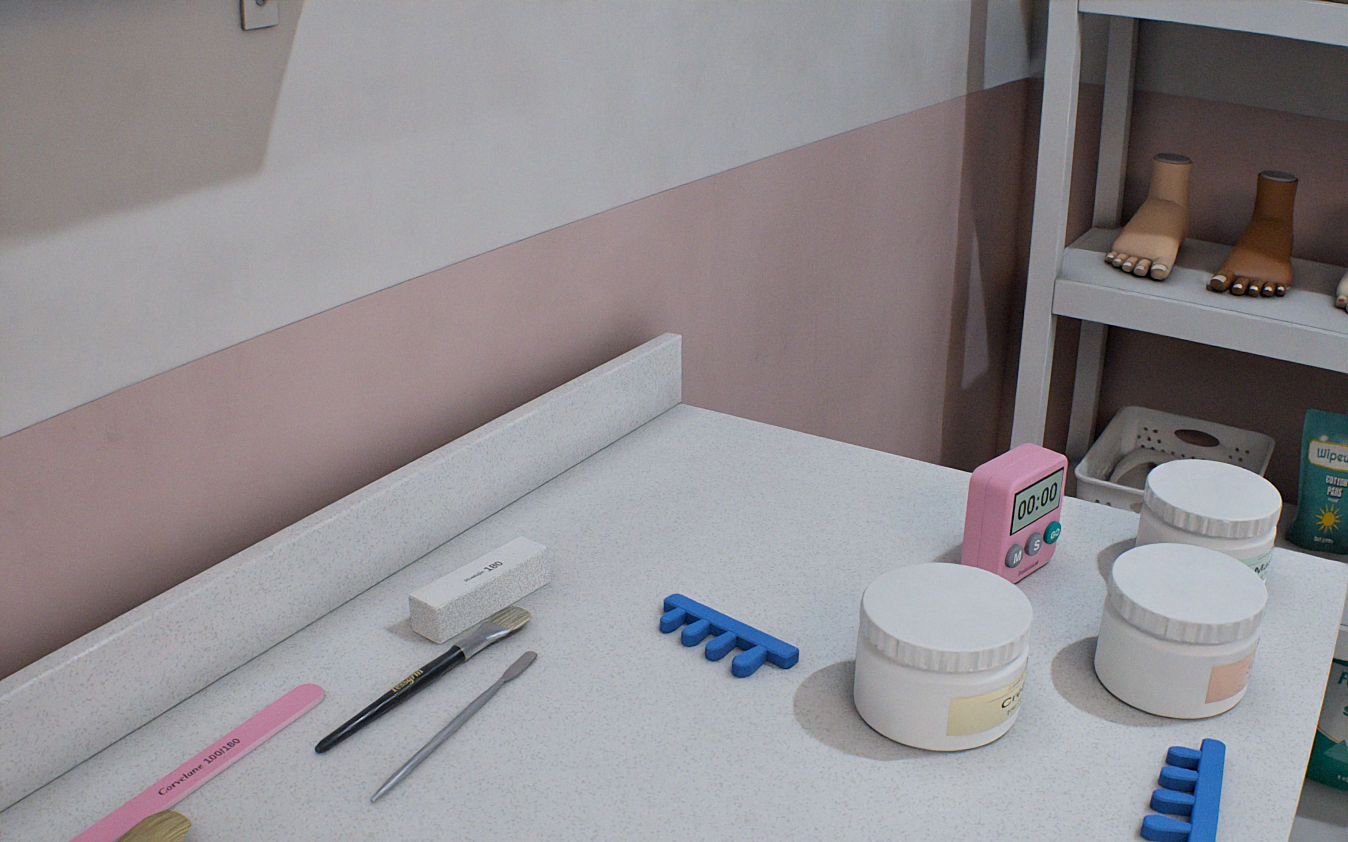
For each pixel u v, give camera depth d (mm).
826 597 772
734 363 1200
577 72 895
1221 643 635
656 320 1062
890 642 618
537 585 773
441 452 815
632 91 960
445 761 615
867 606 642
